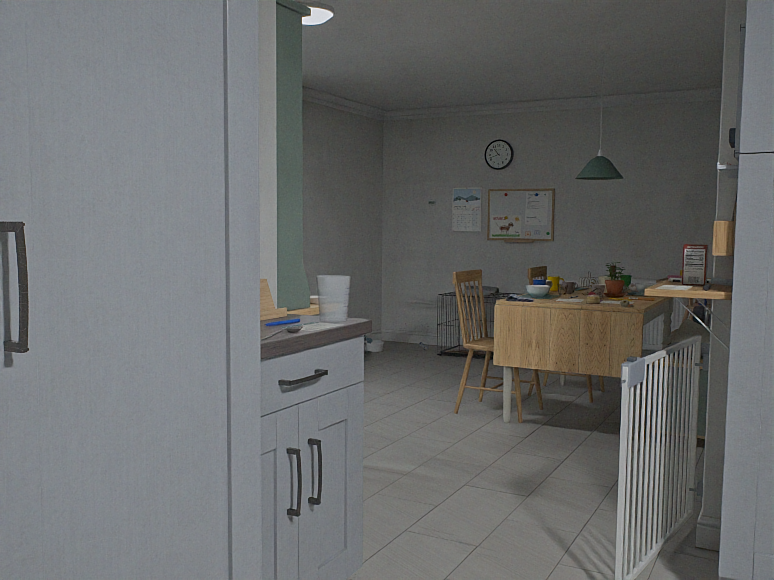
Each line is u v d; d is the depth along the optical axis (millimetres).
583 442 4230
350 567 2255
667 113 6455
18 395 1048
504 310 4493
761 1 2115
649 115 6524
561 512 3188
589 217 6825
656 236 6571
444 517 3121
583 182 6826
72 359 1137
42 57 1067
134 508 1261
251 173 1470
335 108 6918
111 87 1176
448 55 5129
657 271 6588
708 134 6319
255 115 1472
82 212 1140
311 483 2045
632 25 4324
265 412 1849
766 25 2114
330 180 6905
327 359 2085
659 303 4619
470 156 7307
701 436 4113
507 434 4377
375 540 2886
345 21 4299
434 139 7468
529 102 6947
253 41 1455
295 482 1978
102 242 1175
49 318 1098
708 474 2825
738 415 2222
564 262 6960
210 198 1386
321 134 6738
